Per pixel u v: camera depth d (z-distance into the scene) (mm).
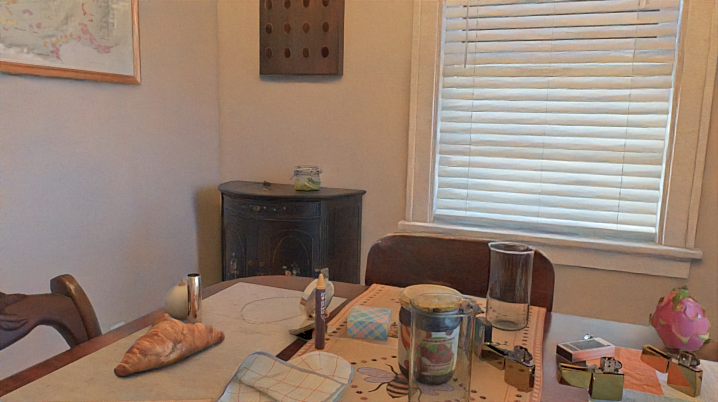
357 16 2190
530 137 2047
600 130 1950
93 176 1857
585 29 1926
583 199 2007
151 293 2171
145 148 2077
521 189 2069
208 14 2368
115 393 641
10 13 1522
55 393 638
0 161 1547
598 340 798
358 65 2216
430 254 1113
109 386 657
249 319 886
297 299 989
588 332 872
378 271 1125
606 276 1979
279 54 2263
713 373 736
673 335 781
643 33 1850
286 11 2225
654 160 1894
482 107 2081
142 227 2095
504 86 2036
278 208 2044
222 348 773
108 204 1929
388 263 1125
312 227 2070
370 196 2275
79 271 1834
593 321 922
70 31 1708
